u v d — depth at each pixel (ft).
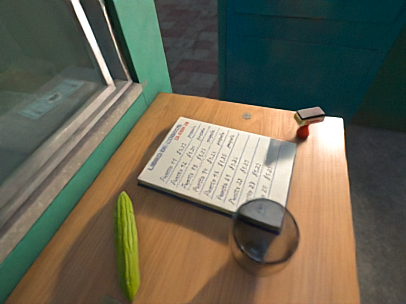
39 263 1.281
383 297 3.379
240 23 4.495
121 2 1.558
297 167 1.589
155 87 2.227
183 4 12.603
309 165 1.593
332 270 1.162
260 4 4.107
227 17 4.507
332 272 1.156
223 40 5.053
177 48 9.139
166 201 1.483
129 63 1.831
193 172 1.531
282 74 4.903
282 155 1.574
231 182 1.459
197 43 9.314
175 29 10.405
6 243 1.131
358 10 3.639
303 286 1.125
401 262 3.662
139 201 1.496
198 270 1.203
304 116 1.570
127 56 1.785
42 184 1.317
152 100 2.221
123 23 1.618
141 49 1.884
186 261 1.236
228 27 4.641
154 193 1.529
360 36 3.894
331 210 1.369
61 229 1.405
